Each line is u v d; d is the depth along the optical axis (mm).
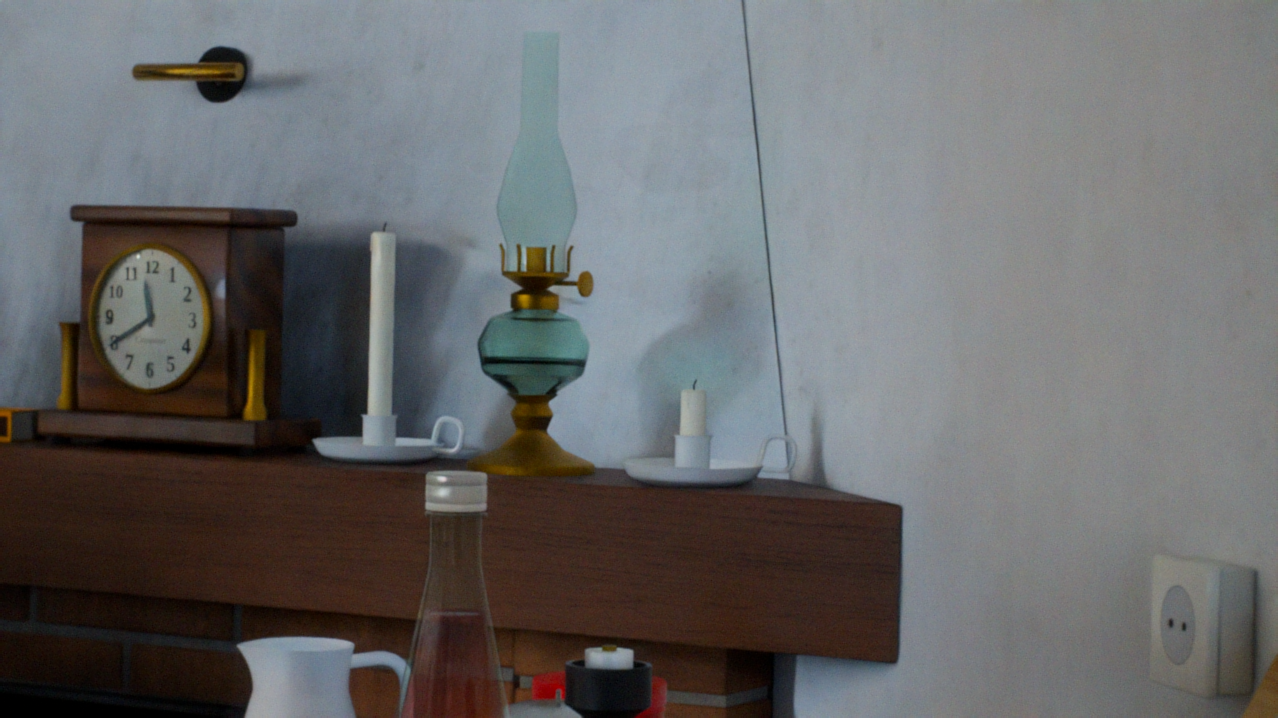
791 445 2930
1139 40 2305
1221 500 2169
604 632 2878
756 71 3137
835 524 2768
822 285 2945
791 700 3007
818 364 2952
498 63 3292
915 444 2717
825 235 2940
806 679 2968
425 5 3353
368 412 3119
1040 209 2471
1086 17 2395
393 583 2984
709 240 3124
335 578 3015
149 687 3284
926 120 2705
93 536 3150
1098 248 2366
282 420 3166
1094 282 2372
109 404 3220
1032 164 2487
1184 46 2235
